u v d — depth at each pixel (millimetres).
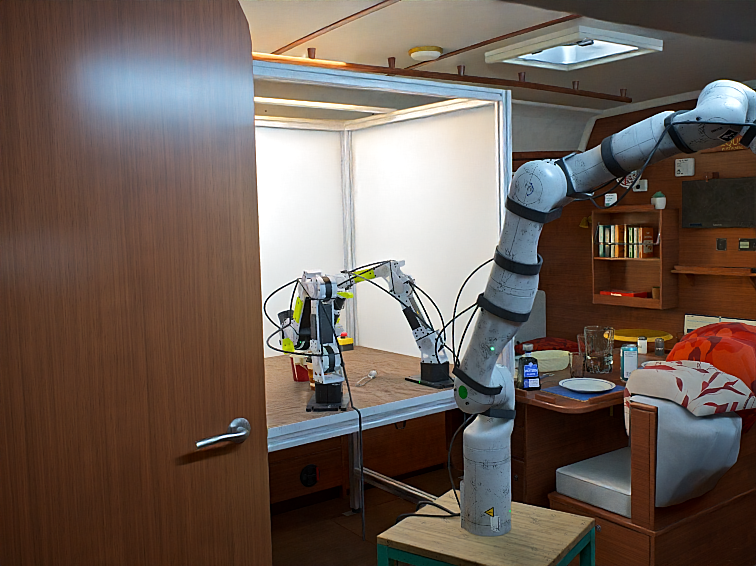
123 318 1329
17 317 1229
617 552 2601
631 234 4575
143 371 1355
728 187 4146
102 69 1289
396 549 1477
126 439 1343
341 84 2311
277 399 2559
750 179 4044
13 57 1208
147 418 1363
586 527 1516
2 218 1210
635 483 2520
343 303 2895
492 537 1478
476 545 1444
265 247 3326
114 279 1317
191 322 1403
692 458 2380
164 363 1377
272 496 3581
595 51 3399
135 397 1348
